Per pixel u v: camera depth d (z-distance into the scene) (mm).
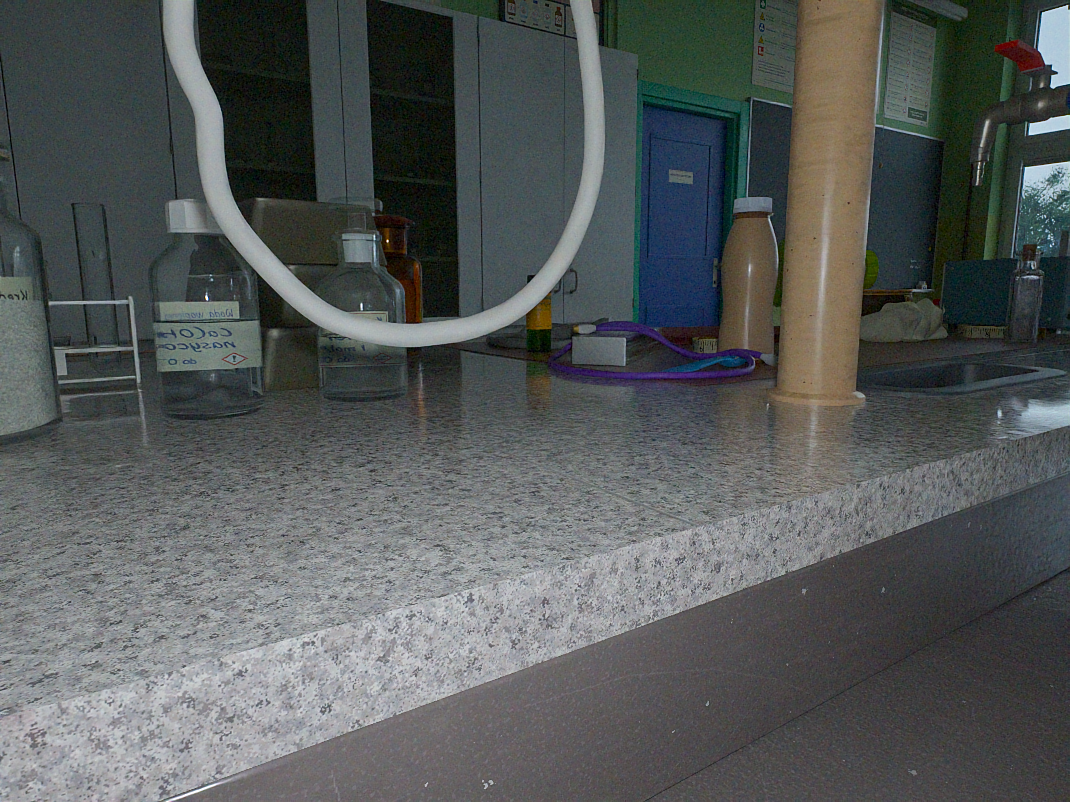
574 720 219
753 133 4228
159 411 473
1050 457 402
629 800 238
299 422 431
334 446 364
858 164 464
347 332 337
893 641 327
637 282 3875
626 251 3364
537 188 3035
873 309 1388
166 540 228
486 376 653
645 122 3841
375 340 340
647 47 3715
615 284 3354
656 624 234
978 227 5366
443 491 282
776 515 263
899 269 5332
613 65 3170
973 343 990
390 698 181
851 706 300
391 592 188
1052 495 411
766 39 4204
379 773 182
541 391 556
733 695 263
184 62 296
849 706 300
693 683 249
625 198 3316
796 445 361
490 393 547
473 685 195
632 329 776
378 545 223
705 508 259
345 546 222
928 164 5355
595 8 3491
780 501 267
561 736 216
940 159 5440
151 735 149
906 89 5086
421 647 184
